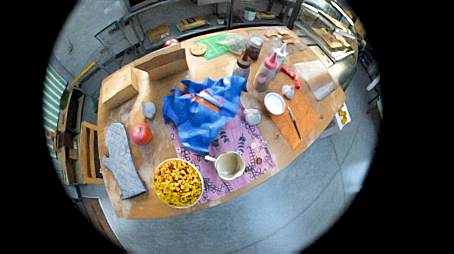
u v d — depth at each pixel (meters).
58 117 0.795
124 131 0.356
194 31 1.768
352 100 1.429
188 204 0.219
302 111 0.403
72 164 0.840
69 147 0.767
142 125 0.330
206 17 2.036
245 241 0.674
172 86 0.459
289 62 0.525
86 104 1.462
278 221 0.762
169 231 0.743
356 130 1.117
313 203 0.774
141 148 0.352
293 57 0.547
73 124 1.096
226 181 0.310
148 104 0.379
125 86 0.384
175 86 0.459
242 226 0.790
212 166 0.315
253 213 0.861
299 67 0.513
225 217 0.859
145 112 0.369
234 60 0.518
